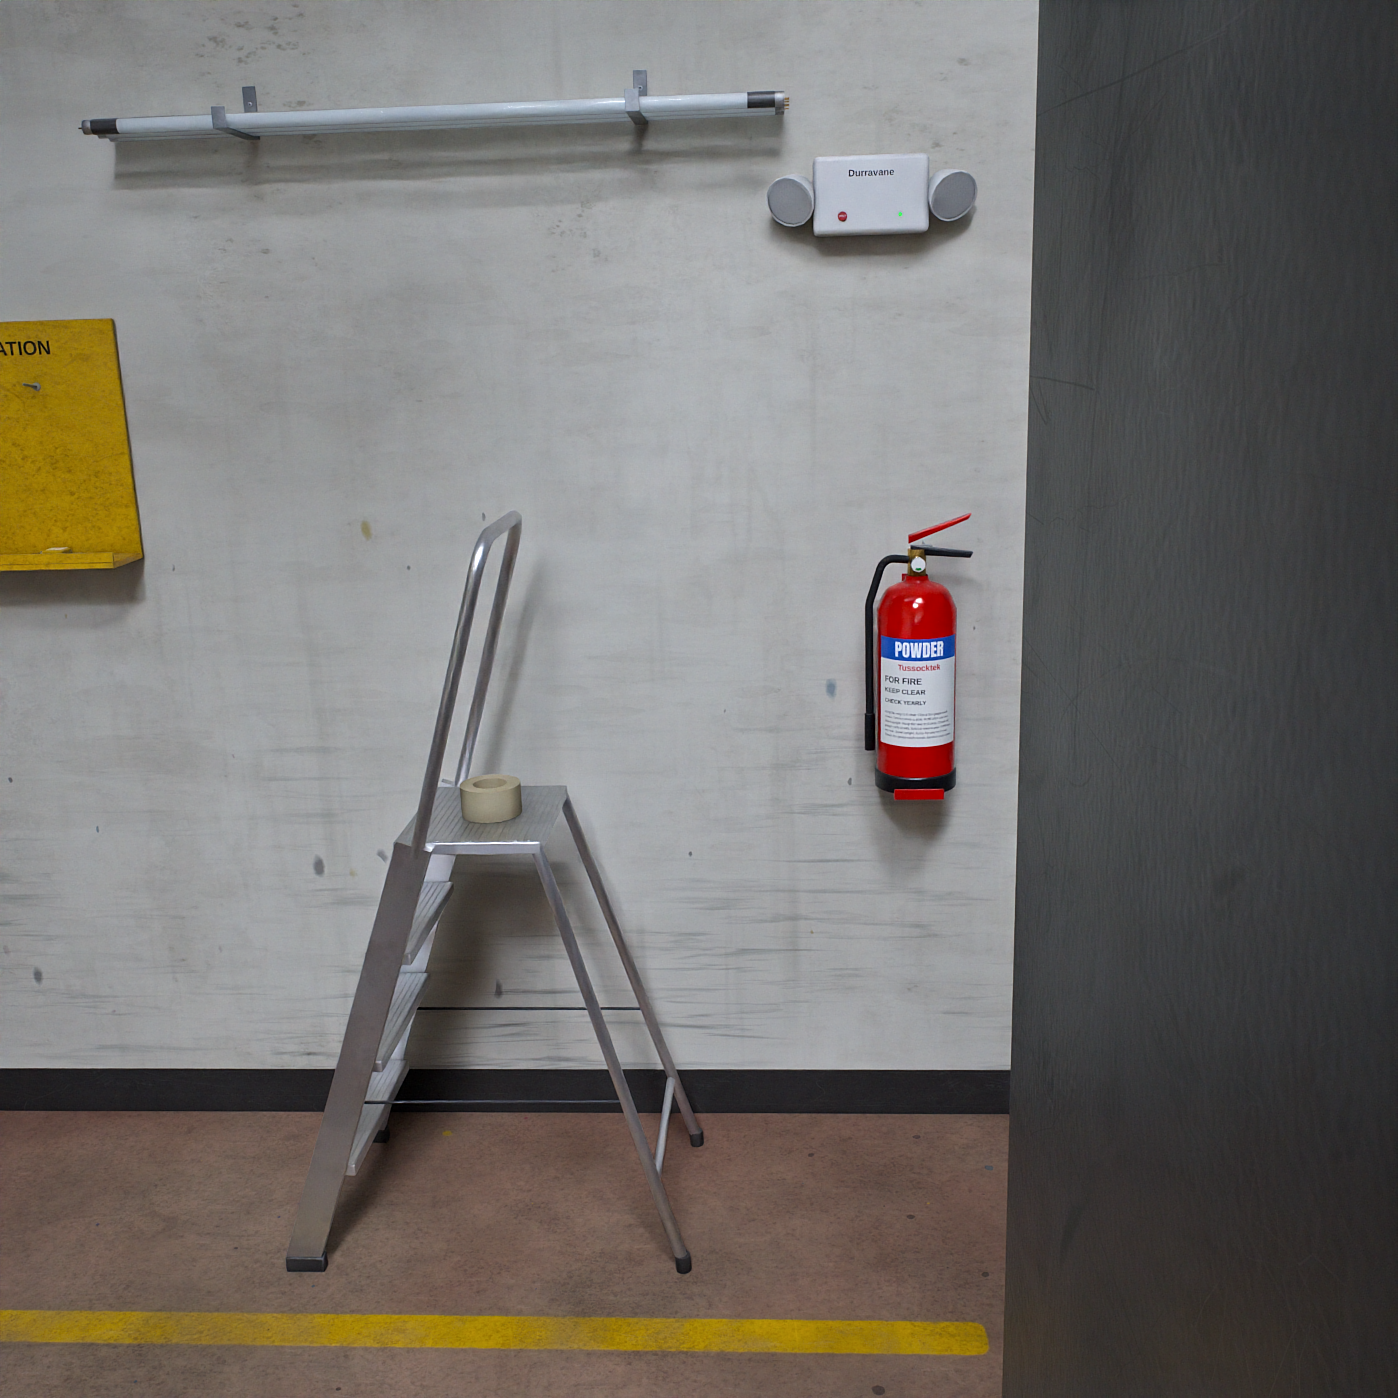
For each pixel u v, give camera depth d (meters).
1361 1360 0.145
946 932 2.888
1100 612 0.261
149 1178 2.845
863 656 2.756
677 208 2.571
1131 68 0.232
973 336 2.597
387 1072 2.830
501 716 2.828
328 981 2.995
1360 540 0.142
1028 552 0.337
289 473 2.732
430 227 2.604
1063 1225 0.306
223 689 2.847
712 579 2.736
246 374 2.689
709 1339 2.343
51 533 2.771
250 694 2.847
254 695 2.847
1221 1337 0.193
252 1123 3.034
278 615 2.803
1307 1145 0.159
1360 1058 0.144
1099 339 0.258
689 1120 2.877
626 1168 2.828
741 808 2.847
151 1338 2.386
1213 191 0.189
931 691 2.591
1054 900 0.310
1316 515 0.154
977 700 2.765
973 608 2.721
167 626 2.821
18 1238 2.666
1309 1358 0.159
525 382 2.663
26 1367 2.327
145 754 2.891
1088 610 0.271
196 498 2.754
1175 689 0.211
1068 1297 0.301
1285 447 0.163
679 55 2.507
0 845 2.960
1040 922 0.328
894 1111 2.991
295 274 2.638
